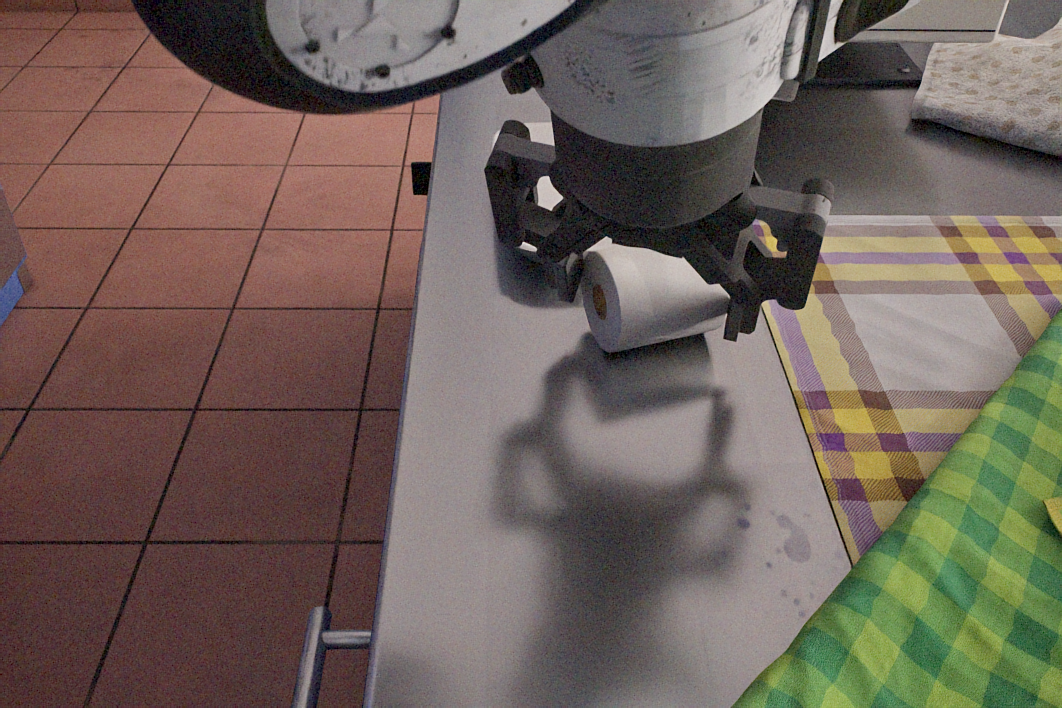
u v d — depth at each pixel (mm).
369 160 2433
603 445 417
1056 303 501
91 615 1369
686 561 369
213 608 1381
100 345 1843
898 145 642
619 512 388
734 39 255
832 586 361
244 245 2121
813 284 512
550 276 456
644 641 341
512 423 427
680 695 325
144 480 1573
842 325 484
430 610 350
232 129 2556
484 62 212
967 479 383
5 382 1756
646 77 262
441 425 426
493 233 550
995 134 638
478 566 366
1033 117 630
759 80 277
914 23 627
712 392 445
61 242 2120
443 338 474
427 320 485
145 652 1324
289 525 1503
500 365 459
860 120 670
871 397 442
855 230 555
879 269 524
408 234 2165
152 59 2911
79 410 1700
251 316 1920
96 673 1298
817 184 358
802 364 460
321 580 1422
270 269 2050
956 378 453
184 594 1400
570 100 285
